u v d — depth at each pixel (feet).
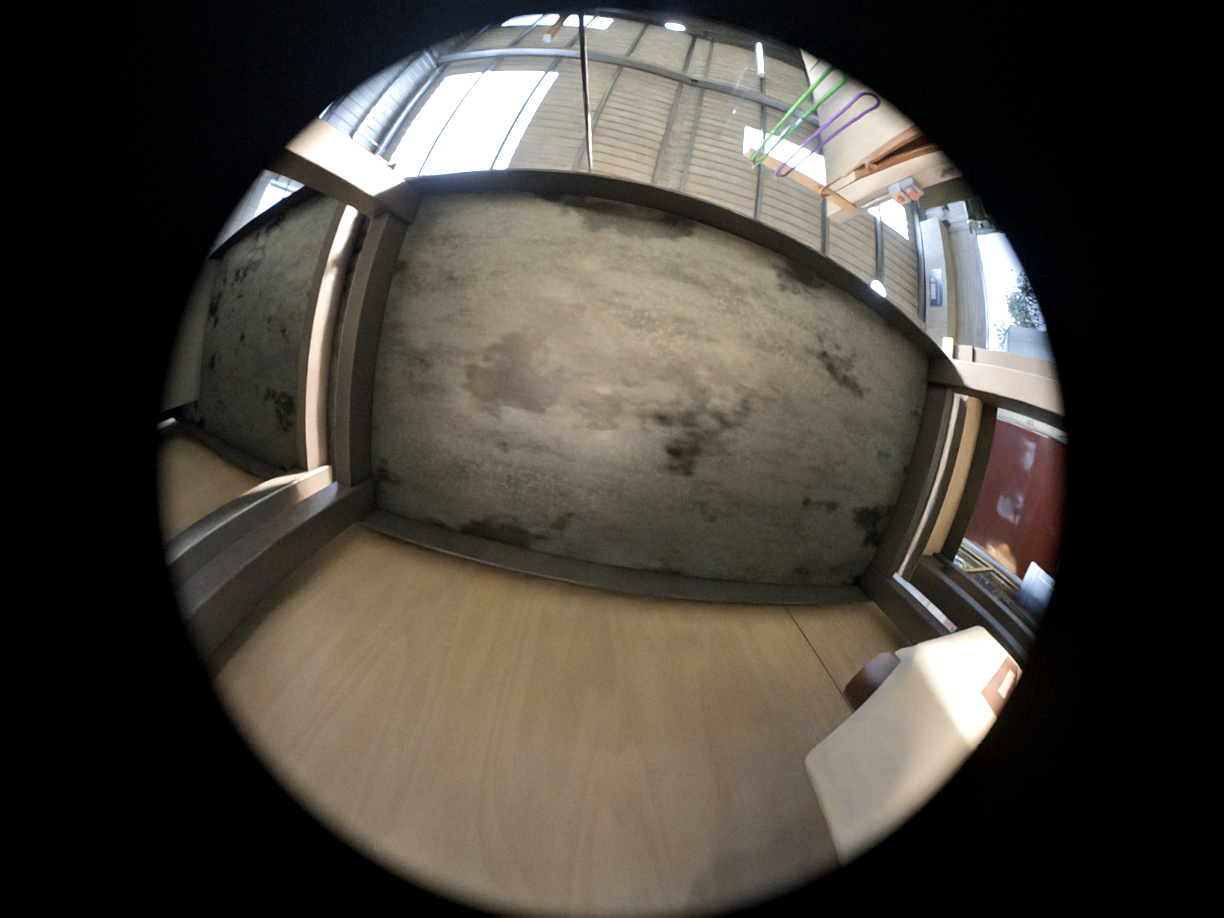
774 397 1.603
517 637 1.279
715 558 1.883
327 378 1.438
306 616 0.845
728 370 1.559
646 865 0.371
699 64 6.661
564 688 1.073
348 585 1.154
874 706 0.312
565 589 1.707
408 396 1.541
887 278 9.731
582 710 0.985
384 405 1.546
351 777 0.363
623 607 1.663
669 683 1.188
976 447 1.626
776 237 1.190
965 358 1.261
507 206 1.256
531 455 1.664
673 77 6.932
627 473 1.707
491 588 1.548
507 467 1.679
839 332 1.486
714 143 9.200
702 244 1.356
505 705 0.920
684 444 1.669
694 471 1.714
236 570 0.527
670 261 1.388
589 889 0.267
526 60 5.658
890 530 1.851
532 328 1.475
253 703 0.302
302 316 1.303
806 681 1.203
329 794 0.243
